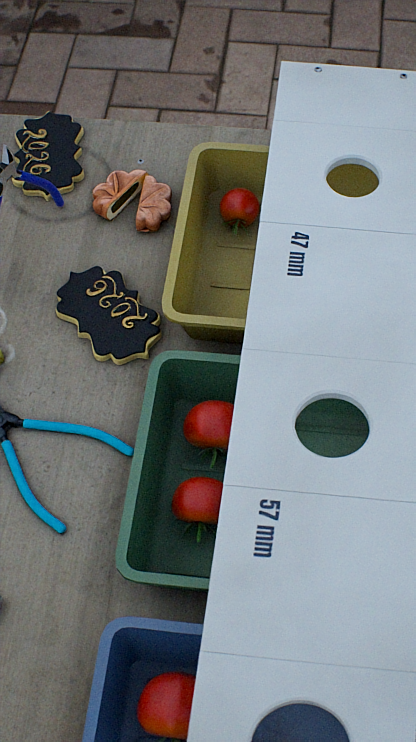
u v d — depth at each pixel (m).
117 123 1.261
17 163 1.237
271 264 0.966
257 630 0.801
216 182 1.188
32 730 0.917
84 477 1.037
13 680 0.940
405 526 0.837
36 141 1.238
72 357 1.104
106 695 0.881
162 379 1.032
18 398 1.082
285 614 0.806
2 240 1.182
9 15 2.572
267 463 0.869
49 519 1.007
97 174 1.223
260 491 0.857
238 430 0.885
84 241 1.176
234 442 0.880
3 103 2.422
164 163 1.227
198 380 1.046
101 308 1.118
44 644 0.956
